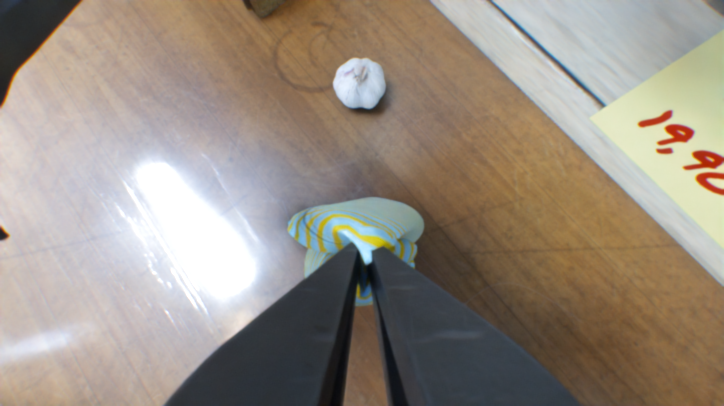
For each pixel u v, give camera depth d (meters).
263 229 0.289
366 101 0.296
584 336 0.270
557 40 0.264
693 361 0.266
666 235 0.293
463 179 0.304
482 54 0.340
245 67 0.332
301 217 0.132
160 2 0.351
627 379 0.262
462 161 0.308
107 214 0.291
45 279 0.275
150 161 0.304
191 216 0.291
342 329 0.063
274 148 0.309
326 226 0.110
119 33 0.340
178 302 0.272
